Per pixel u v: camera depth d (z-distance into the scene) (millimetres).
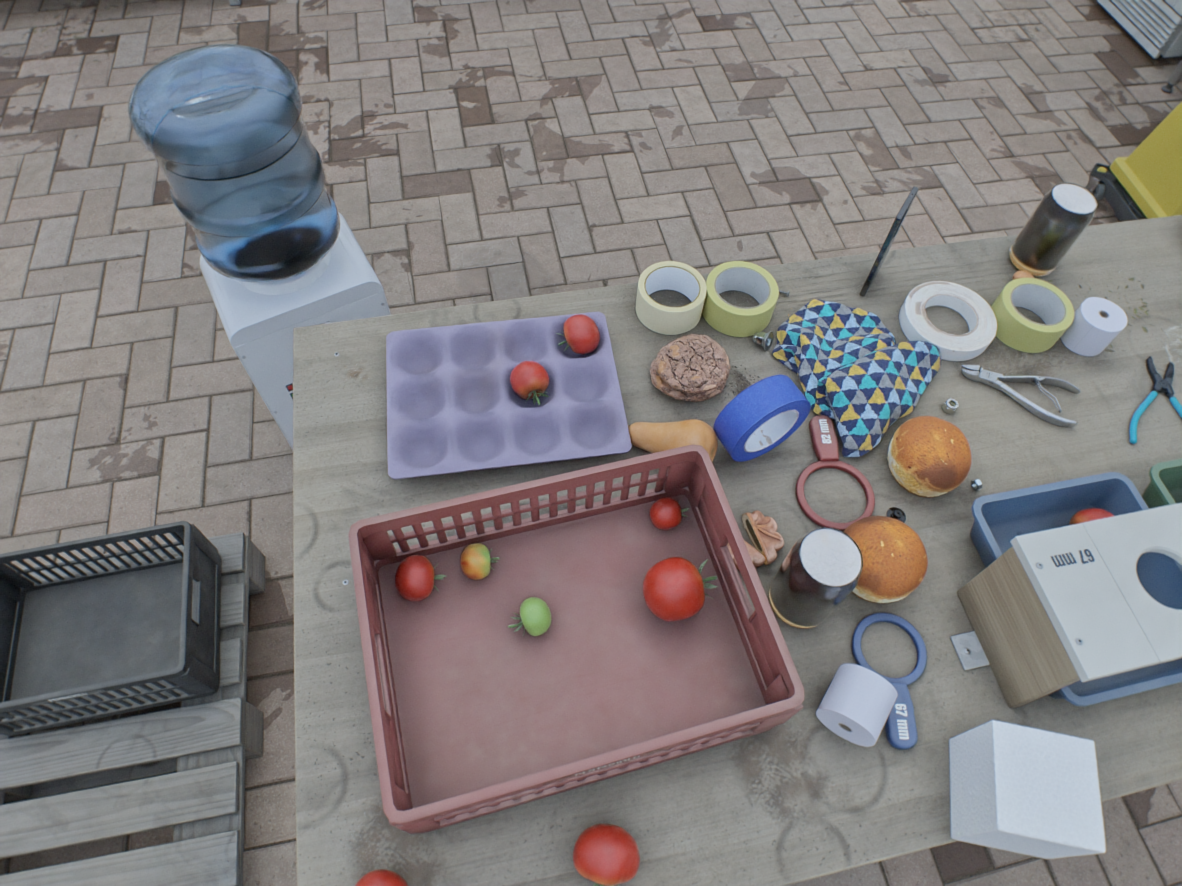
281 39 2845
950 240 2411
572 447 967
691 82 2791
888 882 1471
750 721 719
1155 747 829
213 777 1394
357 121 2605
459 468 947
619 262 2303
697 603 836
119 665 1482
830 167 2572
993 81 2879
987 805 718
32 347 2061
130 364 2046
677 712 823
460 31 2912
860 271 1191
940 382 1083
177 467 1885
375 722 702
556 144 2579
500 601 880
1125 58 3008
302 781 781
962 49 2988
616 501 932
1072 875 1484
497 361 1034
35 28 2838
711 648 861
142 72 2714
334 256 1575
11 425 1929
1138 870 1490
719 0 3097
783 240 2379
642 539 928
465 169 2502
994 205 2512
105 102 2620
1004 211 2492
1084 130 2743
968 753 777
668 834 769
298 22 2914
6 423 1934
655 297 1146
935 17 3106
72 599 1547
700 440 940
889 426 1034
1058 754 727
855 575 786
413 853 751
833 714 791
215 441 1928
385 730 711
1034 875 1482
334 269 1556
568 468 987
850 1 3136
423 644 851
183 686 1389
